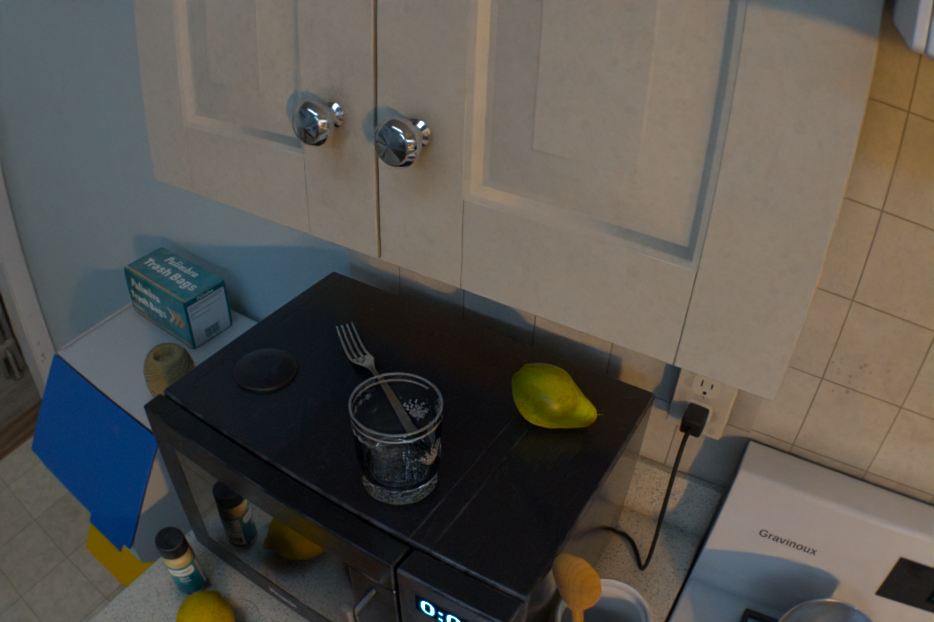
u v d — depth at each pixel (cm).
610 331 43.1
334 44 43.3
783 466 74.9
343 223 51.1
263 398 71.7
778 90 30.4
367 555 56.3
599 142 37.4
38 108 141.2
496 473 64.7
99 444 99.1
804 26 28.1
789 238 33.9
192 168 58.4
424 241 47.7
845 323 66.2
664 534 91.0
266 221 109.7
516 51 37.6
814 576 73.5
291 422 68.9
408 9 39.1
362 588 60.8
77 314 183.4
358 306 87.0
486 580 54.4
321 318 84.5
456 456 66.4
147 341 113.8
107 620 71.8
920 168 54.3
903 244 58.7
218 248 121.3
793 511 72.4
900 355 63.9
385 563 55.5
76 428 102.3
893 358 64.5
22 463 200.1
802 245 33.6
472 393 74.3
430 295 96.7
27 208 173.0
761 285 36.0
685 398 78.7
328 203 50.9
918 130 52.7
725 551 79.1
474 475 64.4
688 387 77.7
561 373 68.7
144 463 94.3
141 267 116.2
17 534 174.2
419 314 86.2
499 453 66.9
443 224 46.0
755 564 77.4
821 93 29.3
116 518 95.0
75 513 186.6
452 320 85.4
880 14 25.6
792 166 31.9
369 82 43.4
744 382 39.5
